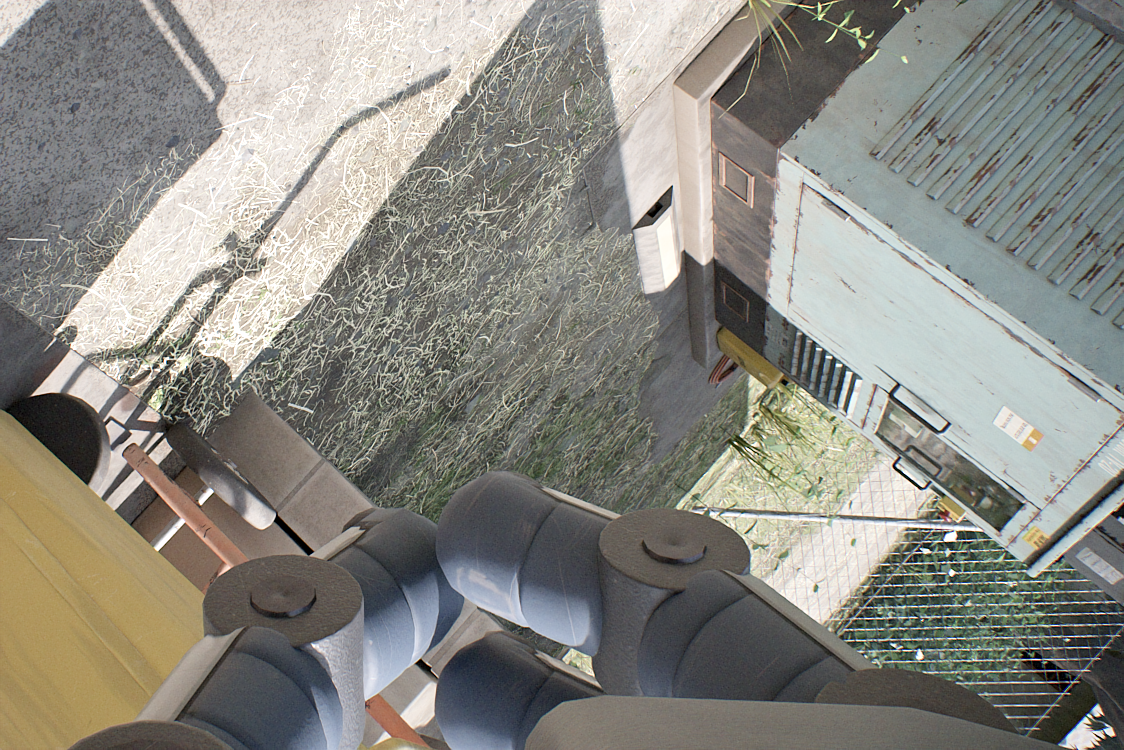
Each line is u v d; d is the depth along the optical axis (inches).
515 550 6.76
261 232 100.20
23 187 78.35
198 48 81.80
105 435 88.71
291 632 6.67
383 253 116.78
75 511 72.72
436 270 126.94
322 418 129.40
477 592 6.93
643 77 133.58
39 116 75.63
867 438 190.18
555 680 7.16
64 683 66.72
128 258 90.16
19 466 72.57
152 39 78.35
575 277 155.92
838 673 5.68
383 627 7.04
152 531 113.21
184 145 86.82
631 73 130.86
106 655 66.69
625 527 6.66
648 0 123.29
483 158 119.22
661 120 143.71
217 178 91.76
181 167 88.06
